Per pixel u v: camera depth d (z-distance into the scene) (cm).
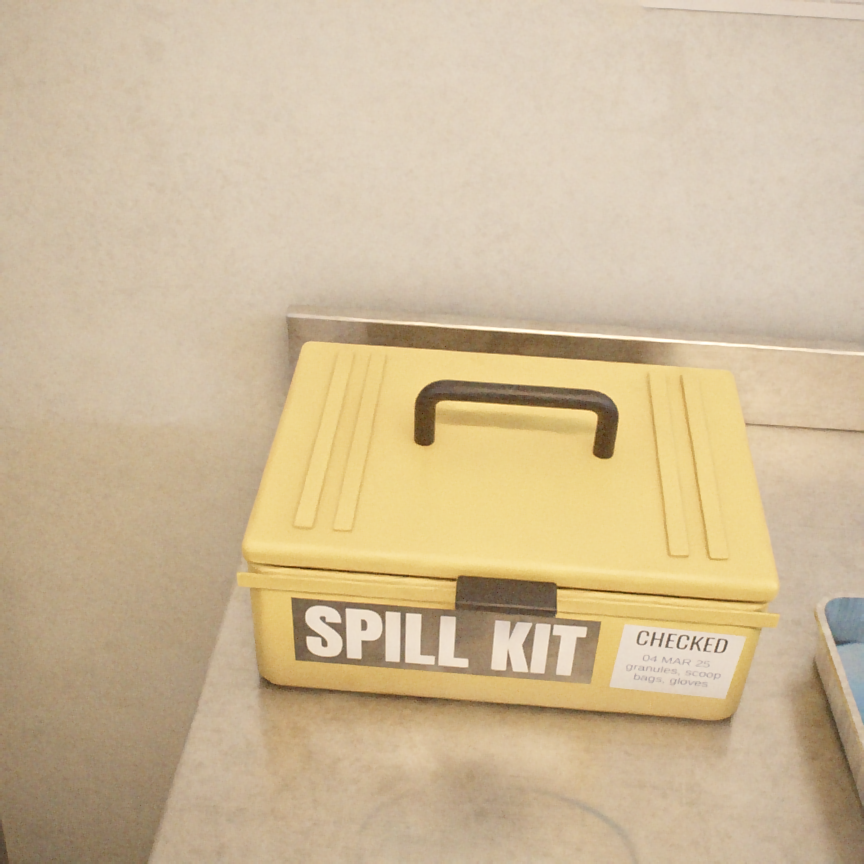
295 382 68.8
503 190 78.3
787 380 82.4
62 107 77.0
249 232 81.8
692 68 72.2
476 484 61.8
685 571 57.1
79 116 77.3
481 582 57.1
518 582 57.2
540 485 61.9
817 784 60.5
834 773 61.1
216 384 90.4
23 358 90.2
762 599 57.1
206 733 61.9
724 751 62.0
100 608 107.6
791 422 84.7
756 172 76.1
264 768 60.2
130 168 79.4
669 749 62.0
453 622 59.8
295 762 60.6
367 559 57.6
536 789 59.7
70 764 123.3
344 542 57.9
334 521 58.8
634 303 83.0
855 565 73.7
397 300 84.3
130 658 111.7
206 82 75.2
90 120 77.5
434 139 76.4
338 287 84.0
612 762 61.2
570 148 76.1
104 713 117.3
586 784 60.1
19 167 80.0
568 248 80.6
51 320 87.8
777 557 74.0
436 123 75.7
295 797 58.9
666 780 60.4
